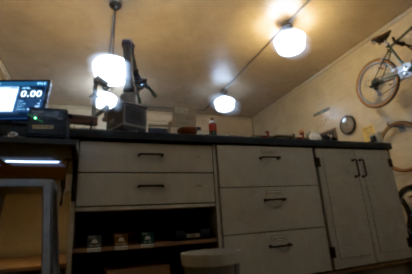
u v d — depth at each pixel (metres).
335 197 1.831
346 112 4.832
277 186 1.741
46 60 4.577
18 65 4.660
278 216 1.659
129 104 1.704
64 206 1.851
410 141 3.796
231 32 4.190
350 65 4.802
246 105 6.894
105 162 1.442
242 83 5.777
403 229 1.947
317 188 1.810
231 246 1.514
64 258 1.483
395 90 3.645
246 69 5.249
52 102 6.083
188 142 1.613
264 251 1.566
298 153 1.843
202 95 6.209
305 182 1.793
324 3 3.711
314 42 4.545
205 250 1.415
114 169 1.446
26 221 1.756
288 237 1.640
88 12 3.620
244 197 1.625
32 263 1.320
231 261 1.195
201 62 4.931
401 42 3.645
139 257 1.907
